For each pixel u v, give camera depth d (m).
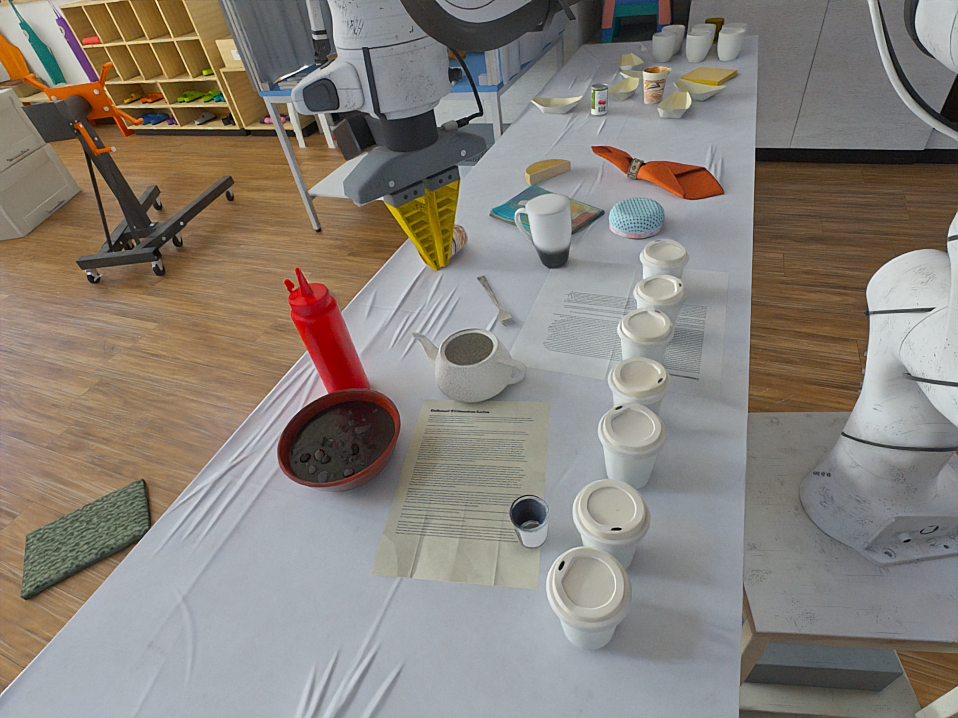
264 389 2.082
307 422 0.792
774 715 0.938
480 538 0.663
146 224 3.057
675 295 0.815
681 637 0.550
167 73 4.479
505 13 0.296
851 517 0.715
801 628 0.667
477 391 0.799
